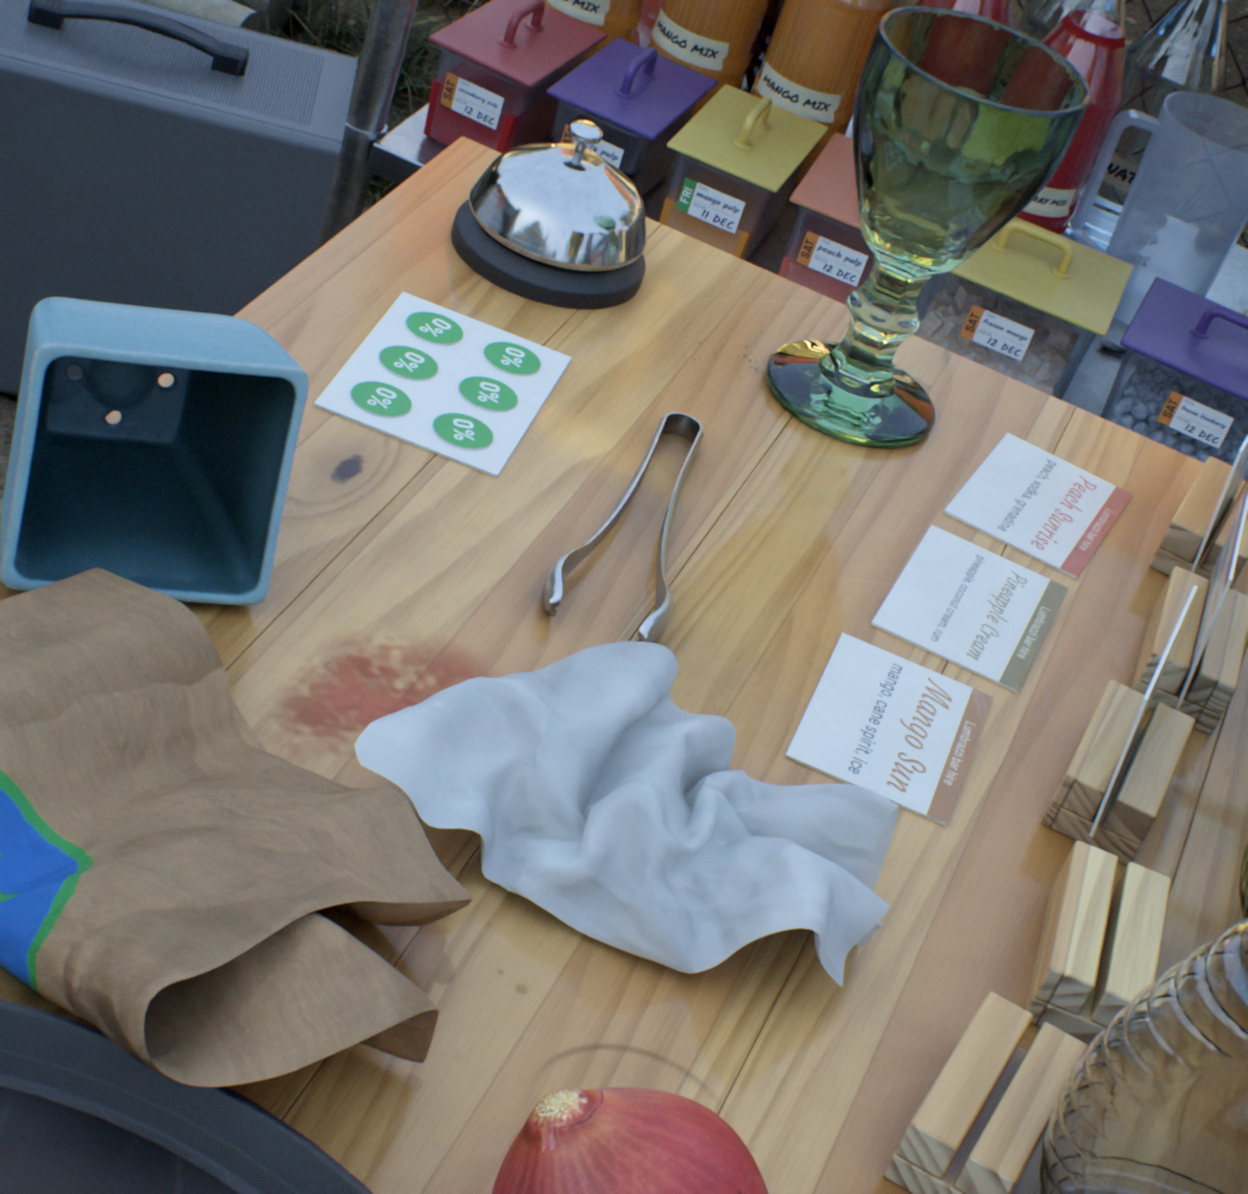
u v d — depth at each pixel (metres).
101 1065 0.674
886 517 1.039
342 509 0.935
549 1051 0.745
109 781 0.769
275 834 0.725
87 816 0.757
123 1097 0.674
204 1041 0.671
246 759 0.796
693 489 1.014
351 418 0.983
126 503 0.895
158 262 2.179
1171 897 0.890
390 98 2.418
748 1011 0.783
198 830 0.728
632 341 1.096
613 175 1.110
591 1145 0.623
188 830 0.728
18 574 0.834
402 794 0.818
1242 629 1.001
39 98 2.091
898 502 1.051
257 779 0.775
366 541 0.923
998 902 0.860
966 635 0.984
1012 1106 0.747
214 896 0.691
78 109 2.097
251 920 0.680
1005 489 1.083
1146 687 0.976
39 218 2.153
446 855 0.801
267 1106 0.698
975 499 1.069
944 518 1.051
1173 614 0.995
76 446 0.906
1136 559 1.069
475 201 1.107
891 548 1.021
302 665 0.856
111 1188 0.655
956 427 1.116
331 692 0.848
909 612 0.985
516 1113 0.722
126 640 0.788
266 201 2.147
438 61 3.055
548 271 1.097
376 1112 0.708
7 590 0.843
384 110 2.420
